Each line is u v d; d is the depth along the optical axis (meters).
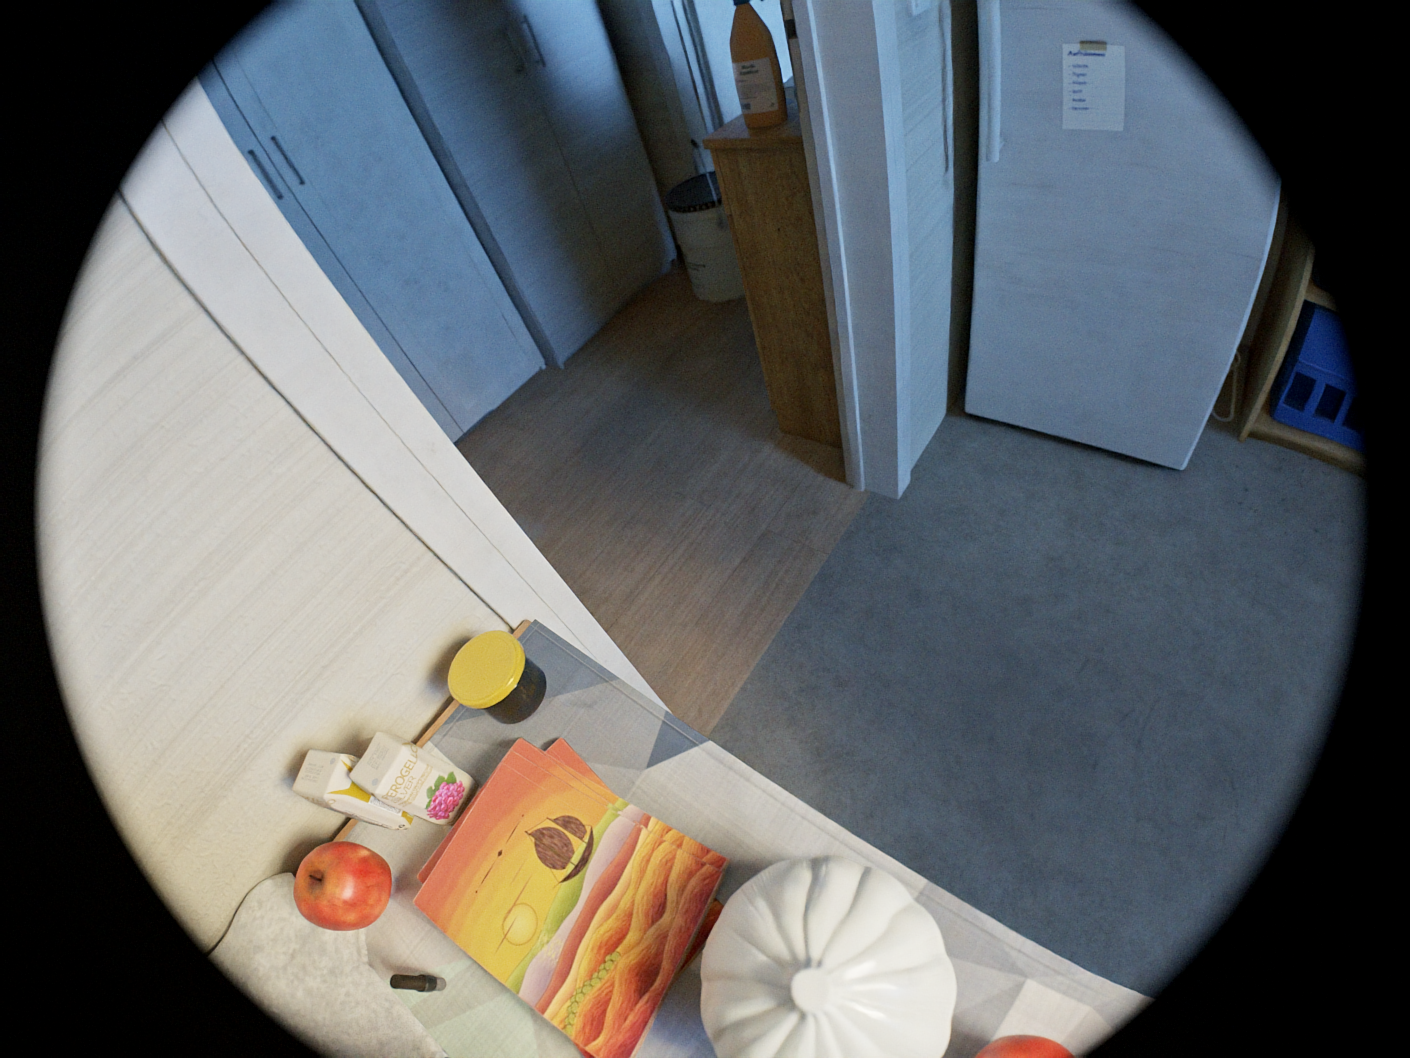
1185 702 0.991
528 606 0.587
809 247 1.206
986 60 0.912
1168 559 1.175
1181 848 0.845
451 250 1.881
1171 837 0.862
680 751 0.451
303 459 0.387
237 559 0.370
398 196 1.685
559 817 0.401
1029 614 1.194
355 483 0.423
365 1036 0.348
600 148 2.086
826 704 1.192
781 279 1.318
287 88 1.333
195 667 0.365
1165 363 1.106
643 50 1.976
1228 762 0.900
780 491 1.600
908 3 0.786
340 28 1.365
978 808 0.991
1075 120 0.897
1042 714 1.061
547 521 1.772
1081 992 0.284
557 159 1.967
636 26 1.913
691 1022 0.331
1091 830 0.913
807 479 1.602
